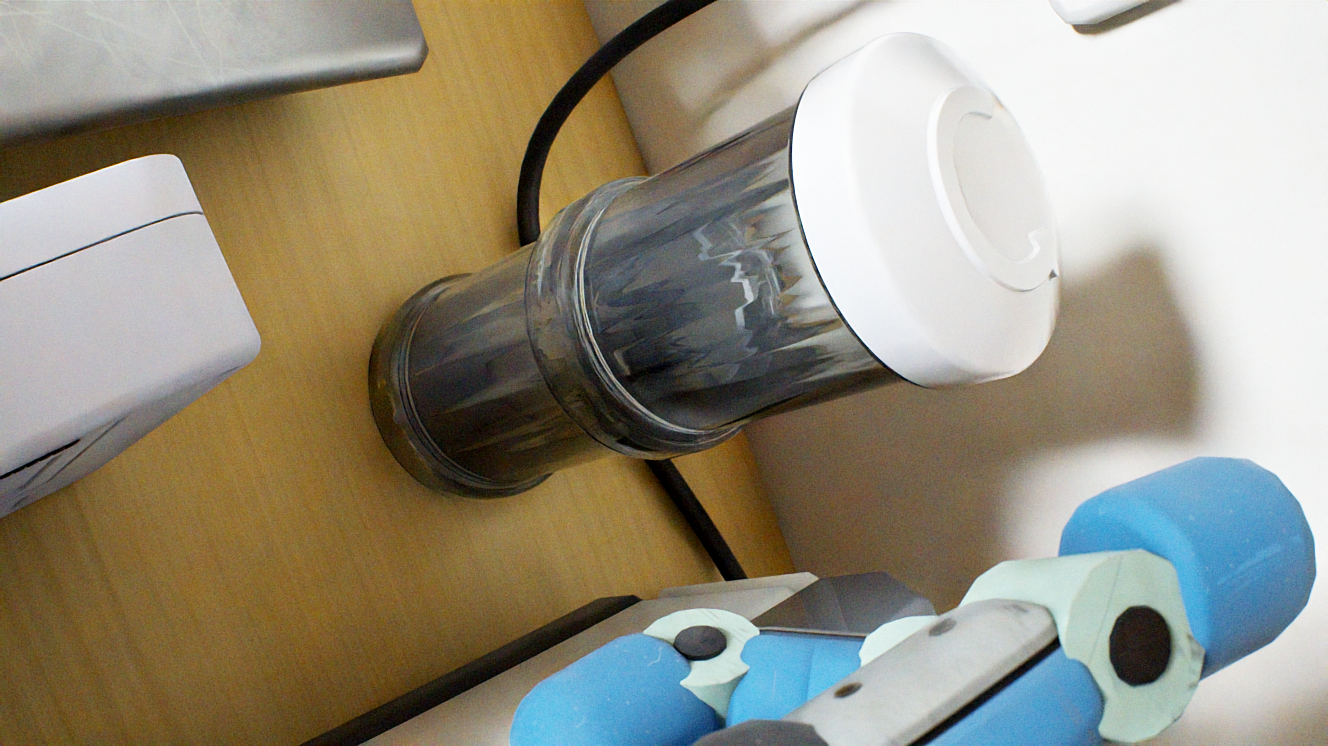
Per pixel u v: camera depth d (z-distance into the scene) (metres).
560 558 0.284
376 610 0.247
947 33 0.256
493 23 0.303
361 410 0.254
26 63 0.177
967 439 0.288
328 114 0.263
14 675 0.191
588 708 0.094
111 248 0.114
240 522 0.229
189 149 0.236
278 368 0.242
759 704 0.098
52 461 0.129
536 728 0.094
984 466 0.287
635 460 0.307
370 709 0.240
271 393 0.240
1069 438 0.267
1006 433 0.279
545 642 0.247
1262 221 0.219
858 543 0.325
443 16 0.292
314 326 0.250
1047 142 0.248
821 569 0.338
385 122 0.273
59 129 0.182
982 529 0.293
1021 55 0.245
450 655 0.257
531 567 0.277
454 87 0.290
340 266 0.258
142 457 0.217
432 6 0.290
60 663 0.197
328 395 0.249
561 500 0.288
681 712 0.097
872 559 0.323
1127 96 0.231
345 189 0.262
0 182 0.206
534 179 0.288
